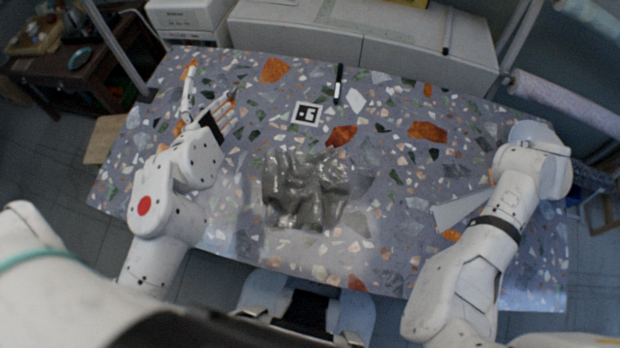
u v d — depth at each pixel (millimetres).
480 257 355
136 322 76
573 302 1189
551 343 128
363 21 916
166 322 84
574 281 1246
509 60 922
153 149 759
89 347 61
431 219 662
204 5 892
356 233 654
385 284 602
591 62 873
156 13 947
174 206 352
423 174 713
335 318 789
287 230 660
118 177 724
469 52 860
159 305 114
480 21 946
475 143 750
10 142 1781
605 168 1338
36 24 1165
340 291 1032
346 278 611
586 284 1223
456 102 812
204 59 903
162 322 83
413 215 668
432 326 298
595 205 1446
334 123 781
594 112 850
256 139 764
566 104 881
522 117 791
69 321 66
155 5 919
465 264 358
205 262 1400
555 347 120
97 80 1173
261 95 827
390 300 1306
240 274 1376
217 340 85
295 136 766
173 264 363
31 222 141
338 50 962
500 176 416
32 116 1889
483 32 915
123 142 773
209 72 876
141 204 346
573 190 1428
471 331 269
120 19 1213
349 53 962
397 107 802
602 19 561
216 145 468
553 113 1253
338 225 663
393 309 1285
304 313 632
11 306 58
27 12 1299
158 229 330
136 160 746
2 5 1134
